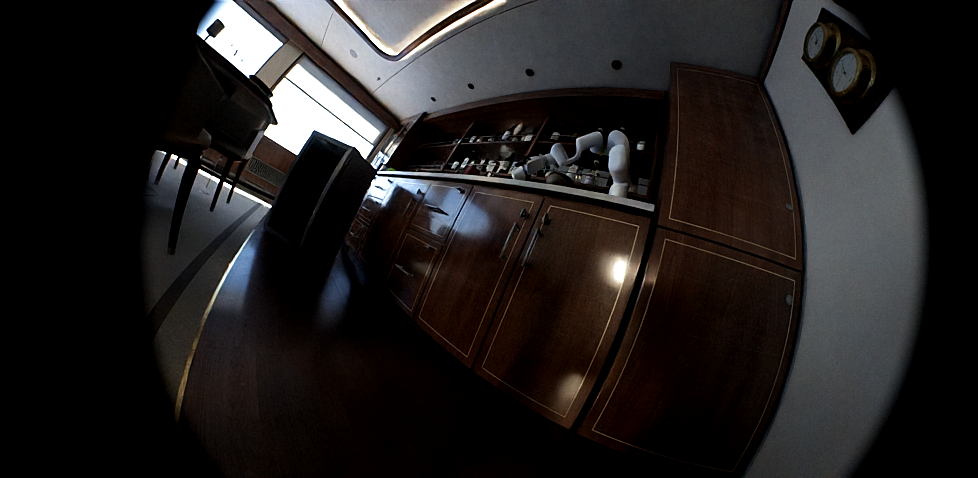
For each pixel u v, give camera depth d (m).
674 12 0.551
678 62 0.824
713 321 0.445
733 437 0.285
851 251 0.161
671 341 0.478
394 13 0.902
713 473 0.258
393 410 0.395
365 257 1.233
